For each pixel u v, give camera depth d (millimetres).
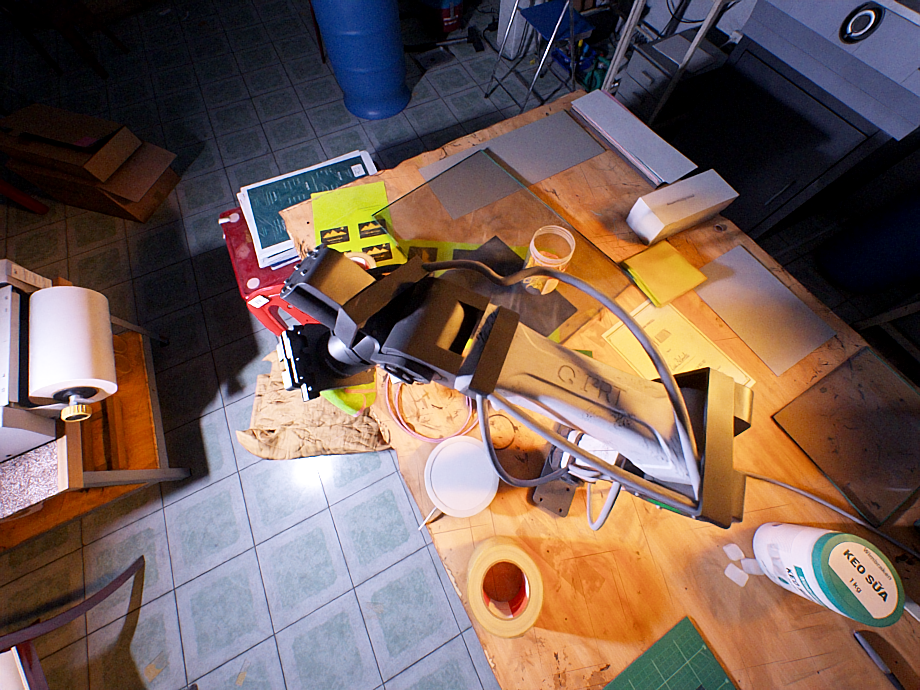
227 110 2155
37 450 889
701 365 716
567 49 2343
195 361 1495
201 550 1215
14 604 1153
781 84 1210
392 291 254
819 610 552
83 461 1159
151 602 1156
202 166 1961
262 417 1063
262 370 1480
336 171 1205
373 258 820
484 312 237
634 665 522
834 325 753
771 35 1179
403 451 647
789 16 1104
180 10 2612
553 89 2245
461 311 239
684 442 202
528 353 226
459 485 595
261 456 1021
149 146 1680
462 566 574
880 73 985
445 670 1088
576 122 1013
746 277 800
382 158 1990
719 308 768
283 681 1076
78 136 1500
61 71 2299
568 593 560
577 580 567
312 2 1647
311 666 1091
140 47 2420
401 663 1094
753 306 770
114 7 2489
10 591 1167
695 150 1584
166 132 2073
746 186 1453
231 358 1501
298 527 1245
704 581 567
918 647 534
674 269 798
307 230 854
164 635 1121
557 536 592
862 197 1738
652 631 541
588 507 462
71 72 2305
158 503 1274
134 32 2494
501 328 228
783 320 756
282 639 1117
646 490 190
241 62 2353
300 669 1088
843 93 1084
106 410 1254
